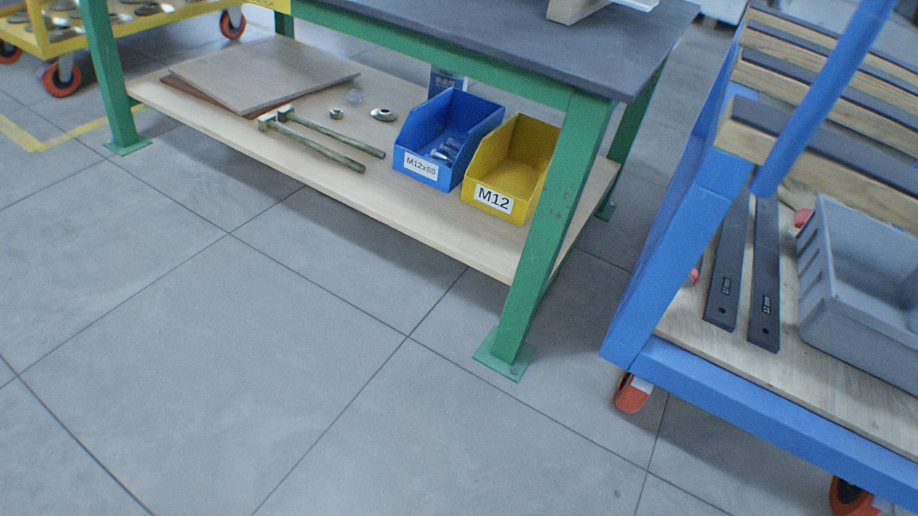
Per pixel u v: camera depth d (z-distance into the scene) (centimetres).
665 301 65.6
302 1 74.1
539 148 116.5
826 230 84.1
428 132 119.0
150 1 177.5
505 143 116.6
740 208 104.2
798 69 70.9
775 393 73.6
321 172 106.1
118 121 124.6
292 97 127.5
